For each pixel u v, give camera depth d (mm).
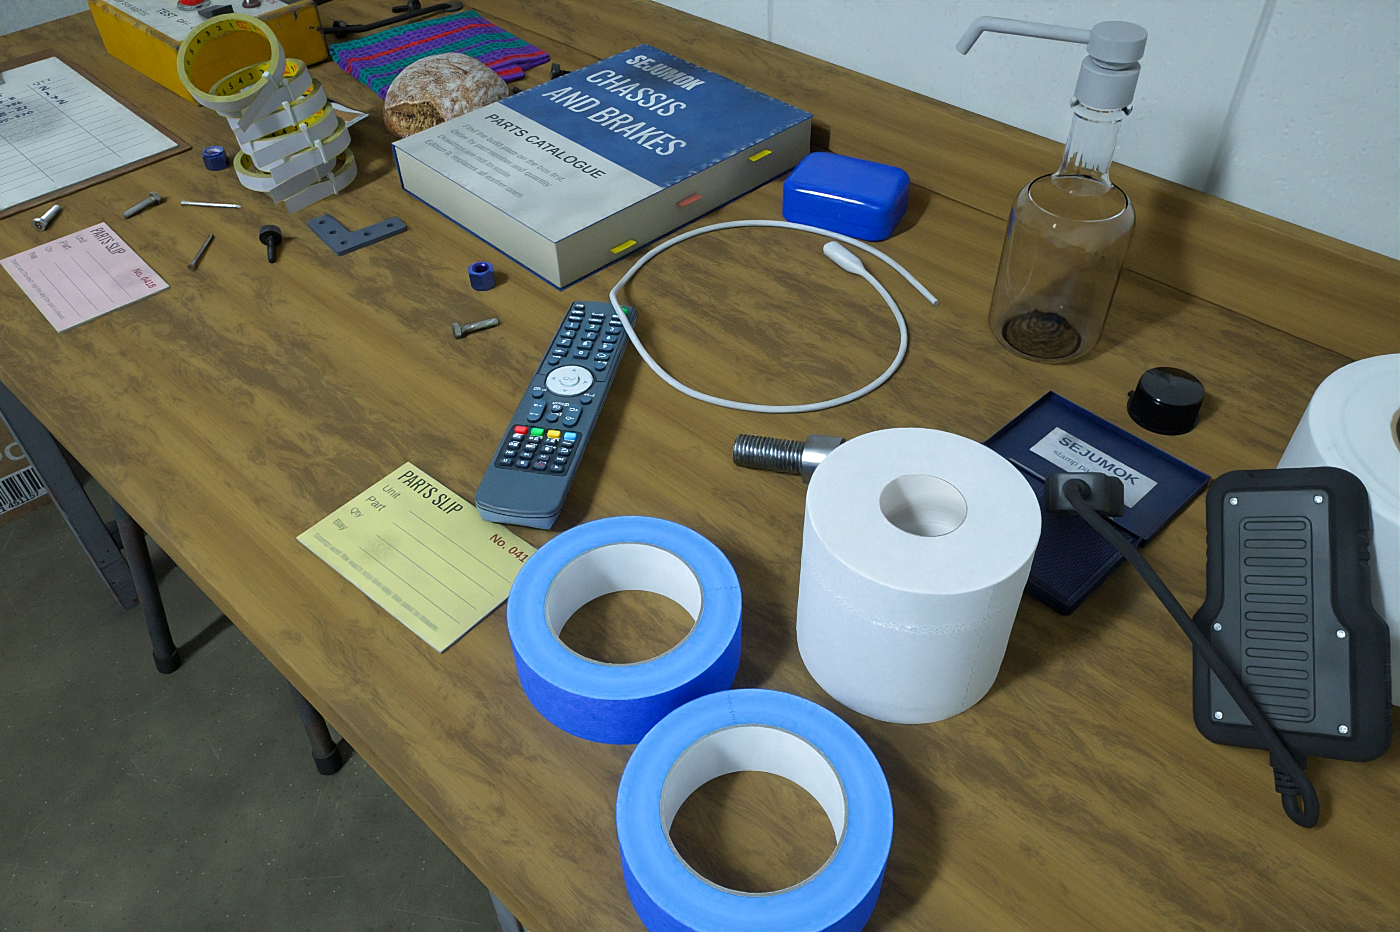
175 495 644
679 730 478
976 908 457
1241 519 498
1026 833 481
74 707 1434
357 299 789
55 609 1556
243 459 666
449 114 921
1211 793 494
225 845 1290
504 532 615
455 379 720
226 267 823
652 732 478
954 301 776
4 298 797
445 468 658
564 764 509
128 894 1248
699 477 649
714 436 675
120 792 1343
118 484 653
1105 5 739
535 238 782
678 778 475
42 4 1815
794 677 543
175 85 1024
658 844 439
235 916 1227
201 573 602
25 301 794
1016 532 478
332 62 1093
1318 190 707
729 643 512
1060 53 780
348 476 654
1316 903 456
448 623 568
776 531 616
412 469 654
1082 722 522
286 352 744
